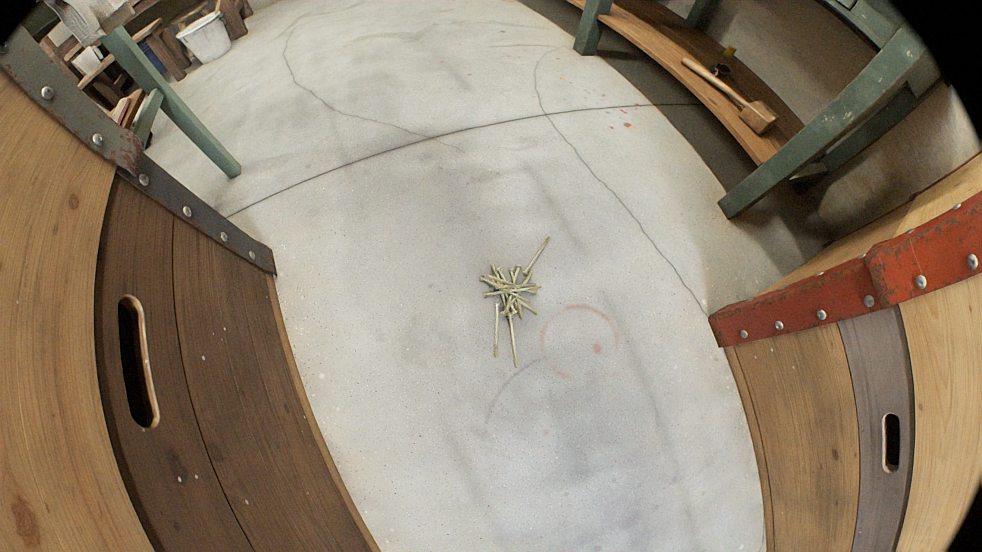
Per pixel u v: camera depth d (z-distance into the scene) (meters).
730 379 0.584
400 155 0.708
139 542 0.117
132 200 0.245
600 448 0.559
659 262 0.646
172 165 0.740
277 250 0.654
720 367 0.591
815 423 0.356
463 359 0.600
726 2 0.489
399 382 0.591
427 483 0.547
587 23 0.689
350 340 0.609
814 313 0.336
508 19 0.898
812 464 0.356
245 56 0.892
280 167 0.710
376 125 0.736
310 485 0.430
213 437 0.286
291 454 0.429
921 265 0.121
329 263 0.645
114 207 0.214
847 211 0.572
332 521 0.425
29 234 0.096
